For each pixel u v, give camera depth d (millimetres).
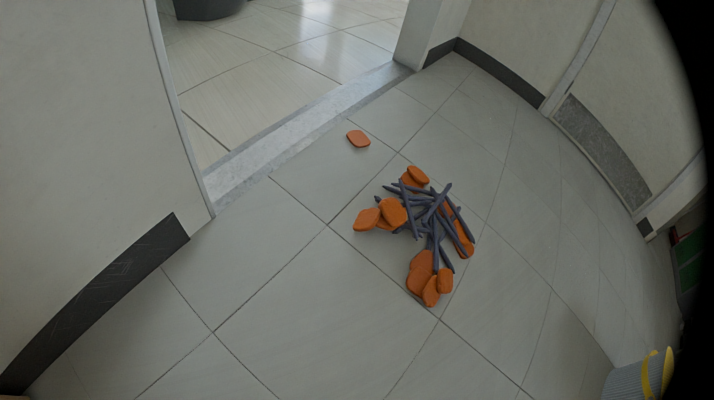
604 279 482
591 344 367
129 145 276
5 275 186
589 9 422
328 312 449
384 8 1514
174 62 877
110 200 297
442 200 574
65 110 181
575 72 690
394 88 849
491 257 521
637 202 618
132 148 282
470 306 458
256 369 387
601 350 347
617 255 538
